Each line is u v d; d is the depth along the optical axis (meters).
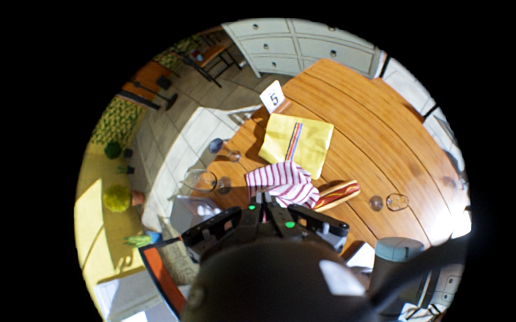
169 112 1.652
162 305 1.081
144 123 2.055
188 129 1.465
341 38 0.314
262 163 0.411
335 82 0.311
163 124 1.703
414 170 0.266
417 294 0.103
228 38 1.227
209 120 1.342
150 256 0.680
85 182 1.085
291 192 0.229
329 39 0.363
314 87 0.337
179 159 1.527
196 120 1.415
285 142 0.371
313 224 0.108
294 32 0.395
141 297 1.140
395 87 0.672
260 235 0.088
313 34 0.369
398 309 0.131
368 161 0.315
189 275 1.590
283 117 0.350
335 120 0.332
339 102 0.319
